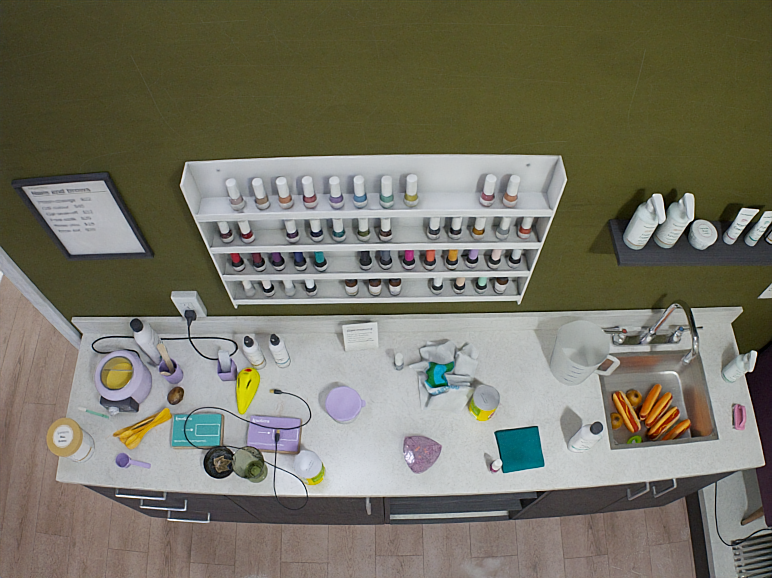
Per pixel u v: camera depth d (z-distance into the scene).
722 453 1.624
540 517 2.269
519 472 1.619
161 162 1.179
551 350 1.809
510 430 1.677
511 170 1.215
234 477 1.612
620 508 2.218
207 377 1.766
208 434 1.641
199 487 1.595
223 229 1.318
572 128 1.116
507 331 1.843
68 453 1.514
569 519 2.381
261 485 1.602
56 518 2.351
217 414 1.672
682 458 1.623
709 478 1.800
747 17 0.856
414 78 1.012
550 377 1.764
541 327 1.829
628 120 1.092
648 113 1.073
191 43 0.925
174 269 1.543
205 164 1.180
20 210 1.291
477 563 2.298
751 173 1.214
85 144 1.117
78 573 2.230
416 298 1.559
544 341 1.825
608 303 1.747
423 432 1.682
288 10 0.881
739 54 0.928
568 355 1.800
